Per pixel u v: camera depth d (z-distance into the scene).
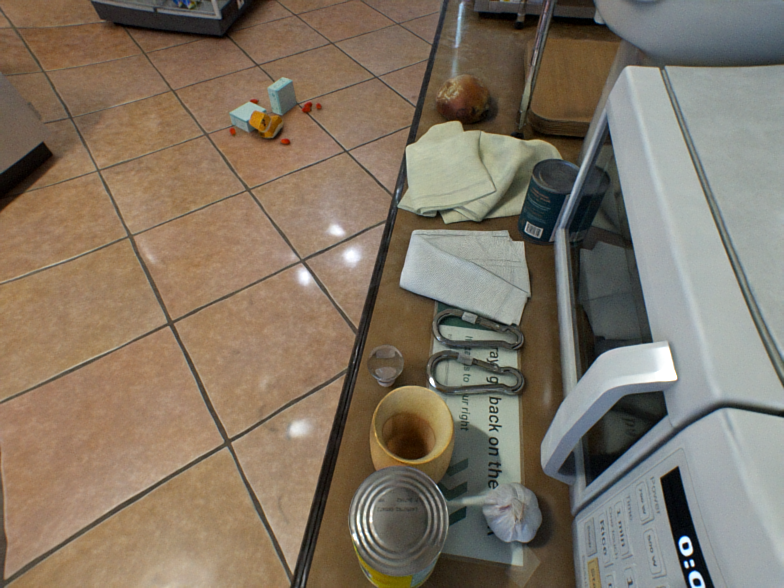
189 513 1.109
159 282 1.545
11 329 1.428
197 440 1.218
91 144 2.015
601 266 0.483
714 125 0.387
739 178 0.345
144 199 1.799
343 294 1.519
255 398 1.291
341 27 2.758
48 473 1.170
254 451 1.201
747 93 0.416
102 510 1.116
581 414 0.324
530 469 0.478
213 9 2.584
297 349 1.389
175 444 1.211
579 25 1.134
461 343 0.559
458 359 0.546
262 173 1.905
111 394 1.296
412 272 0.611
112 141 2.031
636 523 0.298
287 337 1.415
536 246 0.674
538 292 0.621
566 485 0.469
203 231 1.694
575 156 0.808
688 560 0.243
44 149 1.922
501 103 0.913
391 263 0.651
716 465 0.231
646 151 0.372
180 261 1.603
